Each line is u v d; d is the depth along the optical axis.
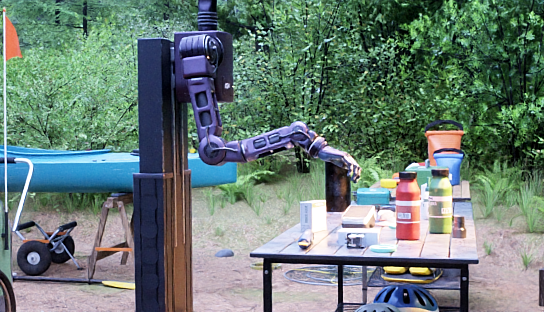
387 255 2.132
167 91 2.612
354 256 2.129
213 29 2.624
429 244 2.317
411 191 2.393
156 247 2.591
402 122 10.796
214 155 2.419
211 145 2.422
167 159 2.614
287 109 10.854
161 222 2.578
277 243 2.365
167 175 2.597
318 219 2.611
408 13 12.359
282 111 11.138
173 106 2.641
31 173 3.996
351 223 2.567
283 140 2.401
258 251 2.219
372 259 2.118
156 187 2.582
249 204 8.596
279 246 2.307
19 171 5.778
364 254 2.152
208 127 2.431
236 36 16.158
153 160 2.589
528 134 10.031
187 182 2.784
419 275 4.208
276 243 2.365
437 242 2.354
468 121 10.163
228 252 6.702
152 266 2.592
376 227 2.707
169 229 2.621
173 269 2.656
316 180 8.716
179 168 2.721
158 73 2.571
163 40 2.576
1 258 3.785
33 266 5.878
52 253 6.399
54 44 16.782
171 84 2.633
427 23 11.333
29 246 5.860
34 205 8.255
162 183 2.570
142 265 2.606
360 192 3.273
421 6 11.878
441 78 10.684
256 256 2.191
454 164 4.738
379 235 2.340
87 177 5.697
